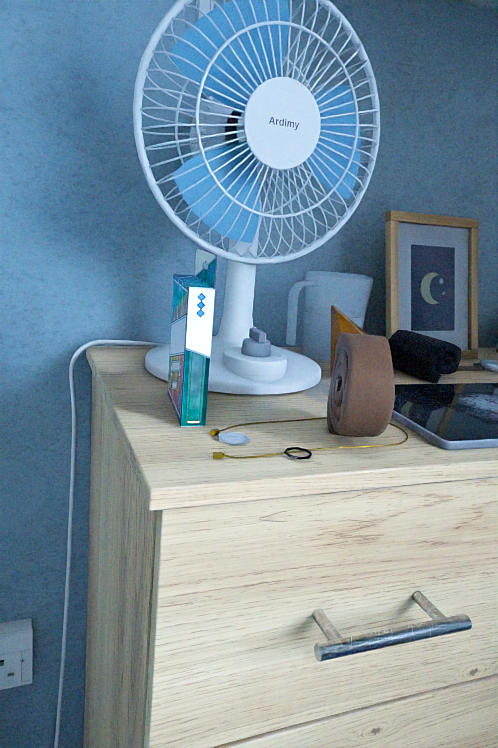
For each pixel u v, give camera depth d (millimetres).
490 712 571
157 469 398
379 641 427
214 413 525
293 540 427
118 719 558
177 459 418
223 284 807
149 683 425
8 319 720
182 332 481
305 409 560
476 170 904
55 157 689
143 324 782
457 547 492
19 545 806
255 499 399
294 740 484
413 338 726
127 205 732
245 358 590
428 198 887
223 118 606
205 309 460
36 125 673
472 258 854
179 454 427
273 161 547
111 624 602
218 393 587
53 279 725
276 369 592
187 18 699
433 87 839
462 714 556
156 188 555
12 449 766
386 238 797
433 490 464
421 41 813
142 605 438
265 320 845
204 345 468
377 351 440
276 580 431
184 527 390
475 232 855
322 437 488
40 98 667
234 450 443
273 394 600
